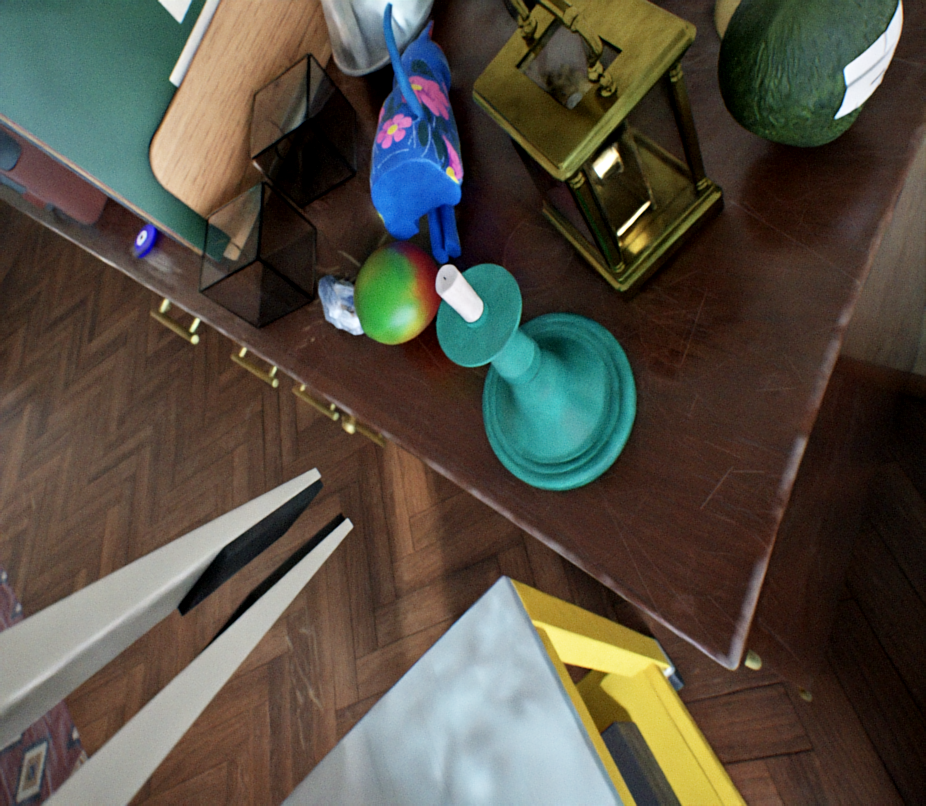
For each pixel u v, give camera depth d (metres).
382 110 0.459
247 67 0.625
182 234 0.620
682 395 0.347
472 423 0.417
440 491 1.395
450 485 1.385
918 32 0.351
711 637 0.304
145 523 1.991
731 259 0.359
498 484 0.390
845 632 0.947
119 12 0.541
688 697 1.017
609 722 0.874
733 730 0.977
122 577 0.089
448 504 1.371
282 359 0.560
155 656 1.749
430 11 0.611
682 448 0.337
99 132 0.547
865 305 0.422
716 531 0.316
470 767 0.515
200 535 0.102
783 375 0.324
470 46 0.559
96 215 0.902
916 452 0.974
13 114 0.503
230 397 1.974
